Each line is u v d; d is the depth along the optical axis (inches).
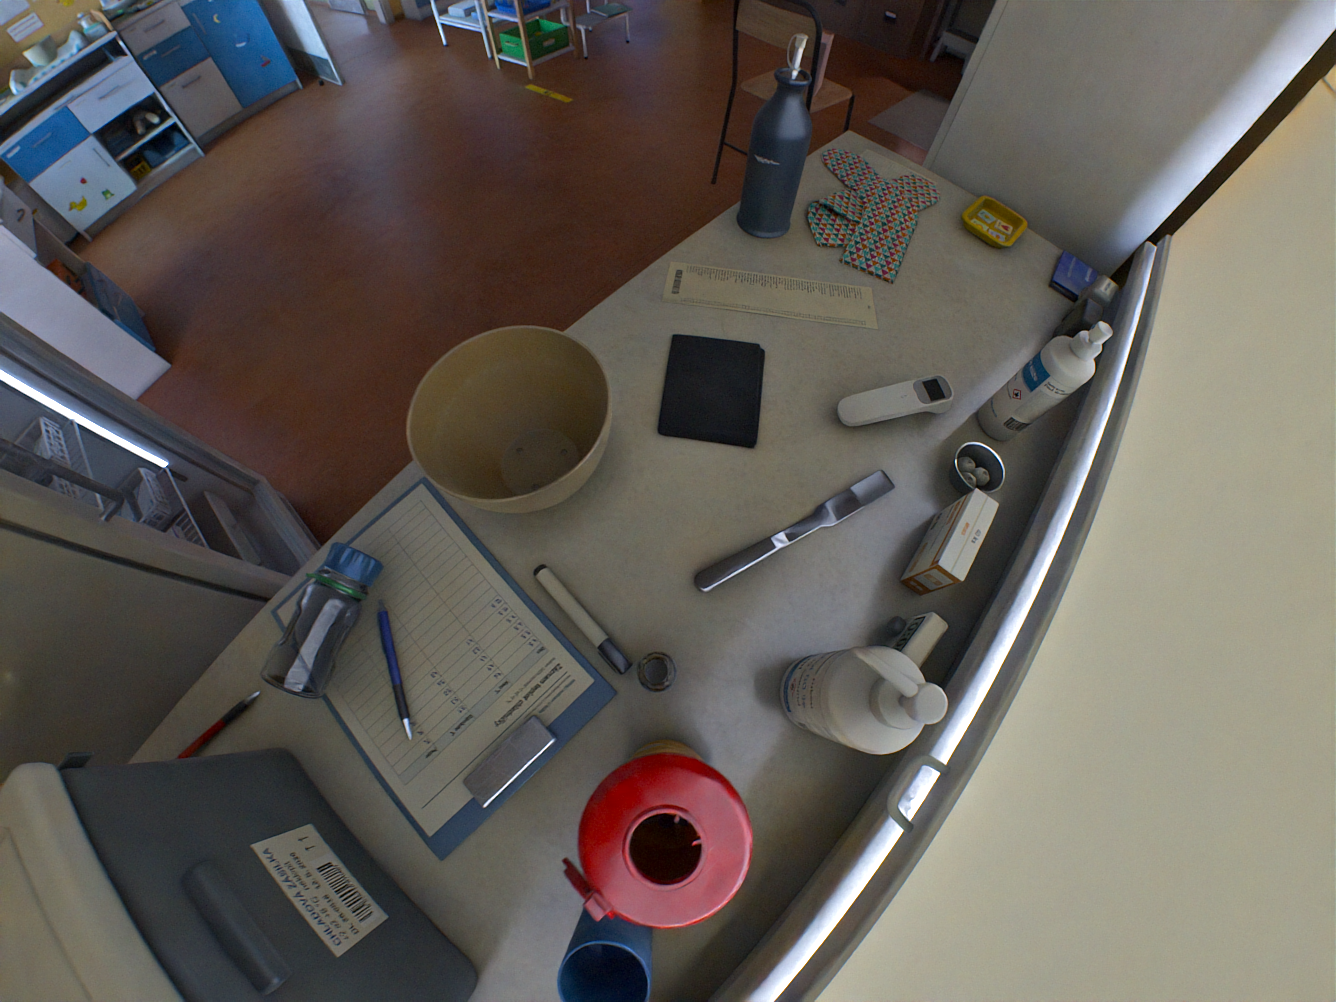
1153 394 14.64
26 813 5.61
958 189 28.26
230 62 79.97
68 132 59.16
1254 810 4.41
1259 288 10.89
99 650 21.60
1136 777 6.72
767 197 22.62
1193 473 10.27
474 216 73.83
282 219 75.01
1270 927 3.23
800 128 19.24
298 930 9.02
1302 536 6.11
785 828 14.74
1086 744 8.38
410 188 77.35
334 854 12.33
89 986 4.59
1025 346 23.00
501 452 19.25
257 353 62.58
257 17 77.21
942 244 25.74
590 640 16.63
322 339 63.52
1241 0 11.64
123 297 58.84
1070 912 5.93
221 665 15.76
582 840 9.10
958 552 15.45
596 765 15.36
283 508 46.94
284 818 11.91
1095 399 17.68
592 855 8.90
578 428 19.20
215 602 28.45
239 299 67.05
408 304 66.05
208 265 70.74
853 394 21.24
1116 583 10.90
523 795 14.88
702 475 19.48
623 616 17.29
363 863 13.01
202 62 75.04
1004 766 10.24
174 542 24.31
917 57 109.49
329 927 9.83
